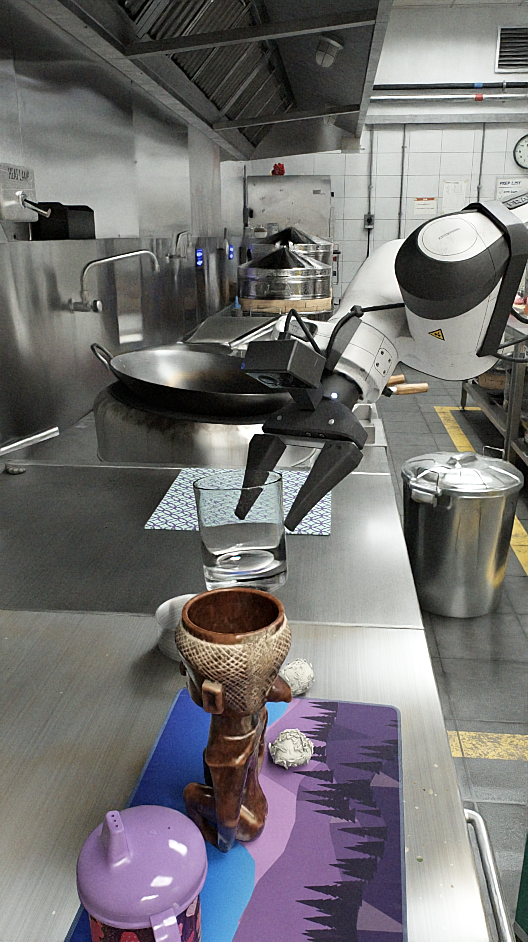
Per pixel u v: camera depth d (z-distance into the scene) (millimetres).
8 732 701
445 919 508
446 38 6503
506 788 1717
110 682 779
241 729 530
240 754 518
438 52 6543
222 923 501
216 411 1586
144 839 433
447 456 2542
